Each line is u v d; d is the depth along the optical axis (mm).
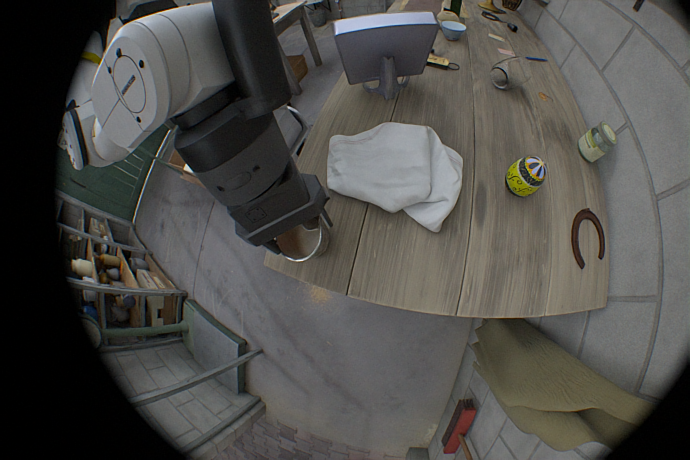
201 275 1007
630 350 102
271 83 93
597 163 347
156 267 887
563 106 415
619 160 270
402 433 626
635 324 124
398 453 530
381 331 940
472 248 292
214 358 667
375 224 310
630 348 105
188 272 1002
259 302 977
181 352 590
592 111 363
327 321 957
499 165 344
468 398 572
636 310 137
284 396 713
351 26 222
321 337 917
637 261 178
